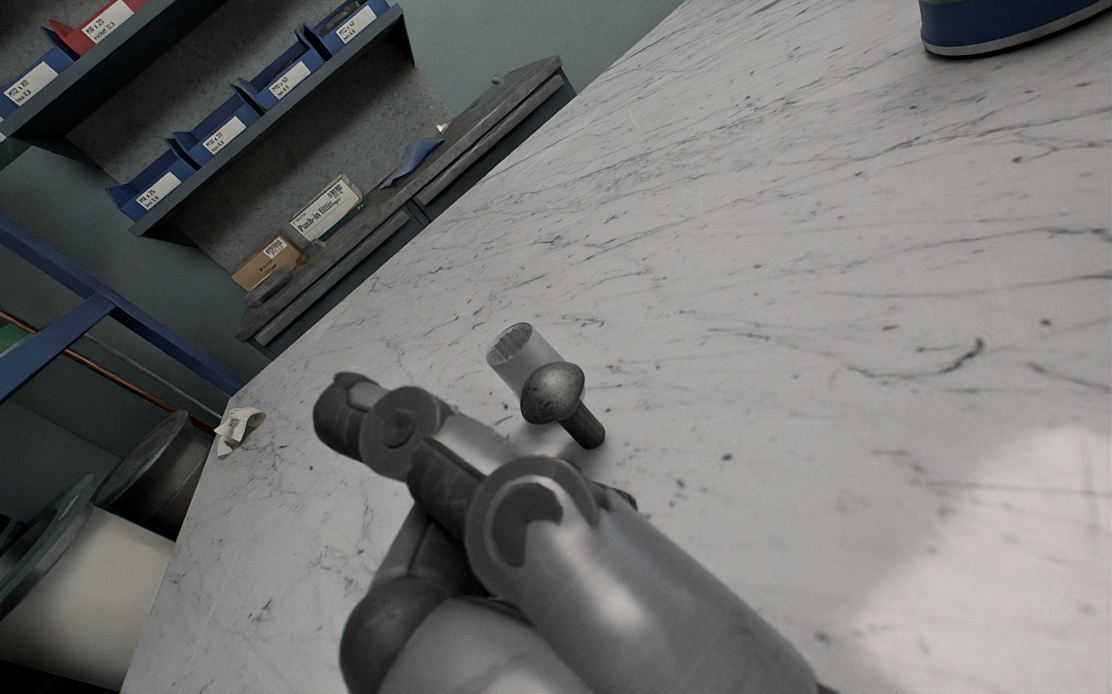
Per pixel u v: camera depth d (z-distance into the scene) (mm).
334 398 107
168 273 1078
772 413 185
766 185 286
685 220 311
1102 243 158
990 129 217
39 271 993
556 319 320
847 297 201
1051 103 208
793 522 155
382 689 68
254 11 964
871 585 133
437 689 64
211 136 868
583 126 579
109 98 925
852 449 160
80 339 1060
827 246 226
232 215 1071
